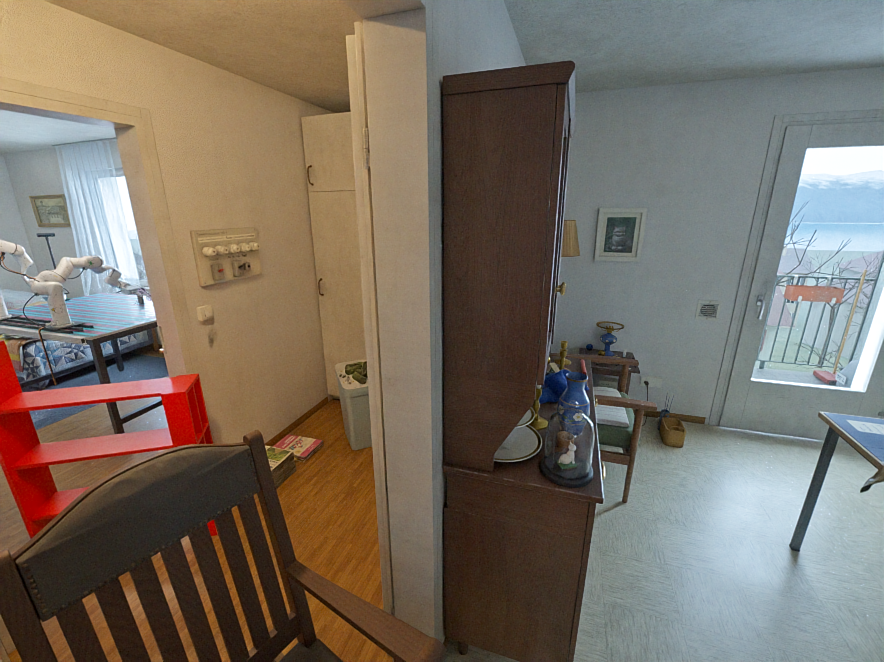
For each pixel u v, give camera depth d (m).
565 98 0.856
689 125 2.593
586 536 1.141
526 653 1.347
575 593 1.209
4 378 1.752
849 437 1.580
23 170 4.891
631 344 3.107
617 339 3.131
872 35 1.810
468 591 1.352
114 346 4.166
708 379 2.994
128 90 1.753
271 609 1.105
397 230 0.941
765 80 2.403
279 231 2.756
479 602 1.350
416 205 0.908
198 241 2.128
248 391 2.611
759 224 2.610
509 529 1.221
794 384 2.794
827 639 1.525
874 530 2.039
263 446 1.083
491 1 1.335
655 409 2.054
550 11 1.604
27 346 3.680
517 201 0.946
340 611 0.994
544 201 0.926
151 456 0.891
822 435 2.822
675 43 1.920
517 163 0.922
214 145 2.201
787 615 1.622
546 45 1.942
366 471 2.585
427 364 1.018
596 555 1.932
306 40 1.851
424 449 1.098
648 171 2.742
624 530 2.080
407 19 0.802
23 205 5.084
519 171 0.926
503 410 1.117
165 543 0.890
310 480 2.503
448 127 0.949
